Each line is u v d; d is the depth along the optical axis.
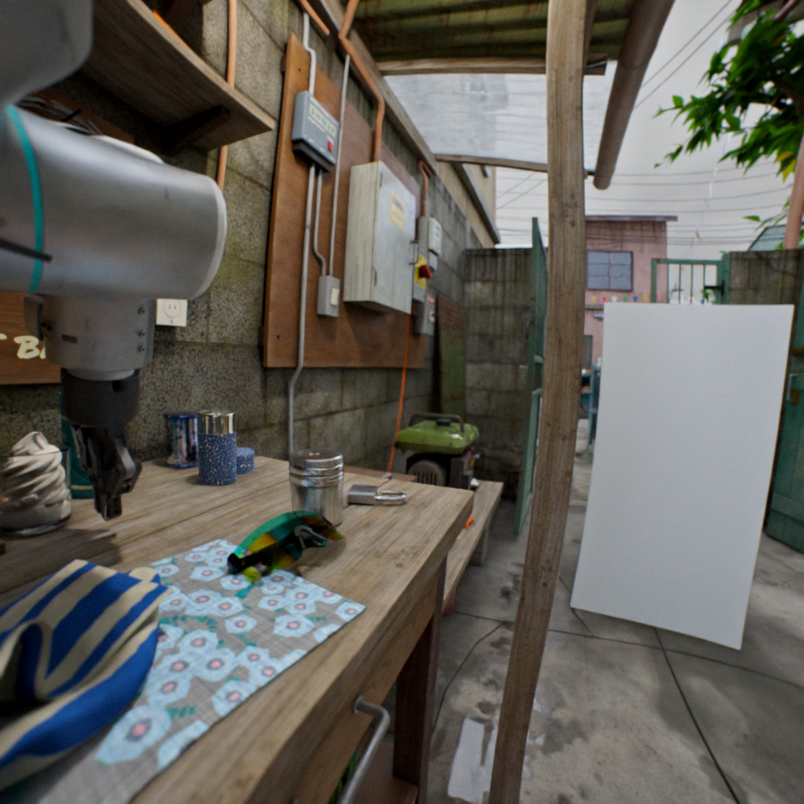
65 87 0.507
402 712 0.629
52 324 0.277
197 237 0.242
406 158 1.785
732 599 1.252
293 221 1.010
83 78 0.525
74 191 0.178
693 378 1.296
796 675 1.161
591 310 10.948
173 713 0.186
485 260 2.977
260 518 0.485
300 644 0.256
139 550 0.364
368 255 1.255
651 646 1.277
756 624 1.385
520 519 2.224
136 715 0.183
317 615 0.293
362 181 1.243
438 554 0.454
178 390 0.764
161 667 0.216
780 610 1.478
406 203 1.445
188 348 0.780
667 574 1.366
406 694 0.622
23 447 0.363
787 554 1.969
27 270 0.180
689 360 1.300
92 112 0.522
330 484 0.466
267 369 1.030
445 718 1.000
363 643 0.269
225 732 0.181
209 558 0.364
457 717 1.003
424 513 0.538
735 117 2.837
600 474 1.492
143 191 0.207
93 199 0.185
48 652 0.172
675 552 1.350
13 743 0.146
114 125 0.550
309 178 1.037
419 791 0.632
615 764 0.862
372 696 0.349
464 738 0.932
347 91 1.231
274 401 1.068
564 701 1.052
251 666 0.228
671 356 1.332
